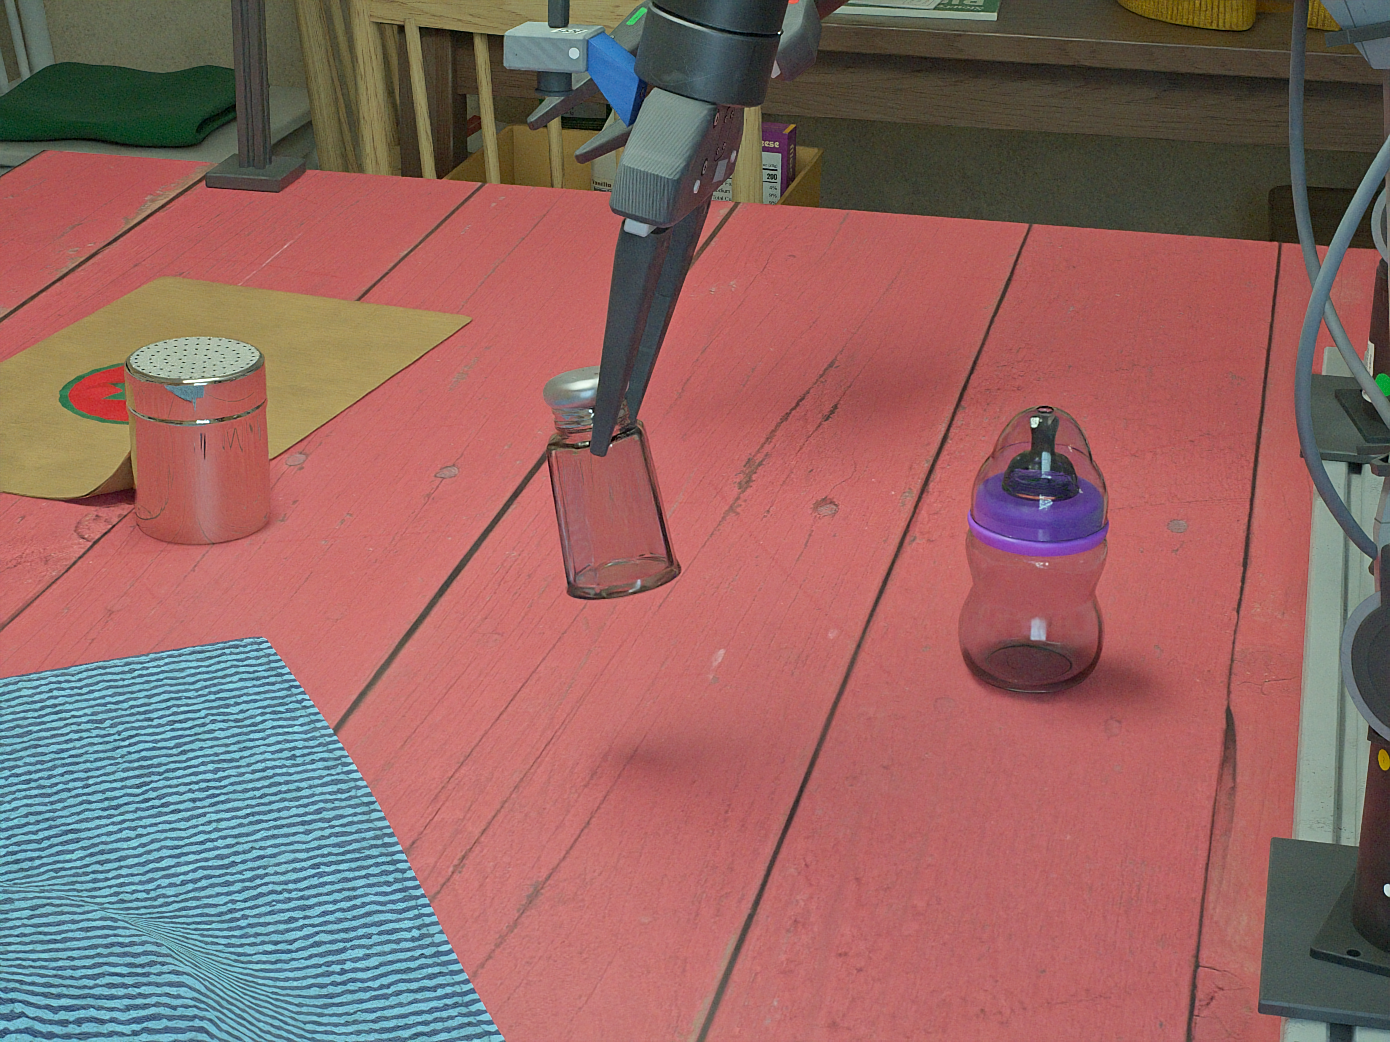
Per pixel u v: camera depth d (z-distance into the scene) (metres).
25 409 1.710
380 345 1.828
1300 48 1.065
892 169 3.830
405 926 1.152
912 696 1.365
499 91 3.069
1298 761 1.275
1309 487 1.625
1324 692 1.283
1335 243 0.912
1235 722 1.344
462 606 1.455
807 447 1.673
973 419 1.720
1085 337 1.866
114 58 4.000
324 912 1.162
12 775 1.269
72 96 3.701
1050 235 2.080
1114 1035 1.093
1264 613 1.461
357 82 2.704
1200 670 1.397
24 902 1.073
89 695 1.344
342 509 1.574
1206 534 1.558
